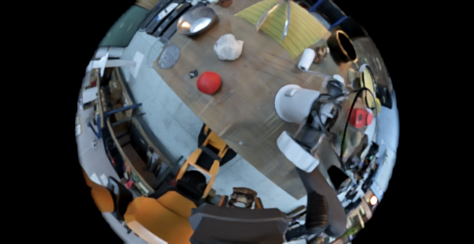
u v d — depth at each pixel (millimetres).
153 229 103
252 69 270
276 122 308
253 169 1359
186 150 1389
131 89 1208
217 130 335
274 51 245
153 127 1358
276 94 280
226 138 340
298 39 215
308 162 121
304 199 1516
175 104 1206
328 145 308
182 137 1333
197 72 286
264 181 1410
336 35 112
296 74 257
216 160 509
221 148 579
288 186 380
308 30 191
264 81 277
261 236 55
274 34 223
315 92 139
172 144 1394
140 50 961
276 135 320
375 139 890
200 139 1114
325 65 227
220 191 1573
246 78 280
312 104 137
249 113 309
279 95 270
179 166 1512
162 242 83
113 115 906
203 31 226
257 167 361
